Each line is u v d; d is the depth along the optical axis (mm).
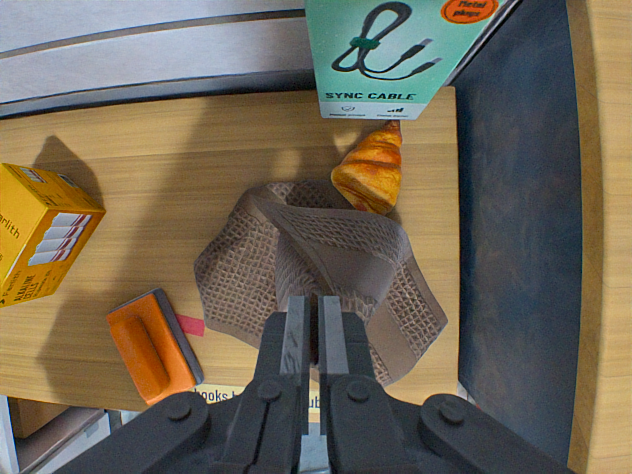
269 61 278
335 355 84
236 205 338
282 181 340
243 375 348
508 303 250
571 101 172
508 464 54
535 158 211
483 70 279
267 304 334
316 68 119
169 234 350
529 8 202
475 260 312
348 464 56
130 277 355
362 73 121
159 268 352
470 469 55
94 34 238
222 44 248
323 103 155
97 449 57
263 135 340
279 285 221
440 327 316
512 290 245
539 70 199
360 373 83
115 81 299
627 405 149
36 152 361
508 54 235
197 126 345
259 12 228
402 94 139
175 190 349
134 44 238
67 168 358
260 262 331
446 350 332
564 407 180
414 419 70
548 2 182
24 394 370
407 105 152
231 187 344
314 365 104
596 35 146
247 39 242
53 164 359
